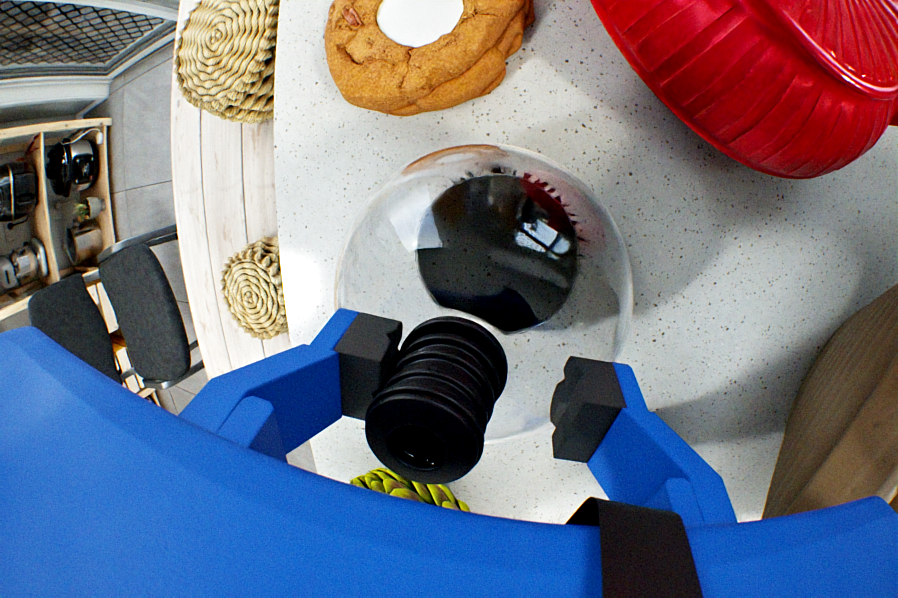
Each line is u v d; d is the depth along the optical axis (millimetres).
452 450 53
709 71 71
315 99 167
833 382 91
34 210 1096
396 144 166
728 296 145
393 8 124
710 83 73
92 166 1293
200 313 442
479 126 153
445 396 53
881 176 82
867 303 109
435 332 75
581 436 66
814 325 129
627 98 129
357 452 250
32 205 1004
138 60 1118
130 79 1180
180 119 344
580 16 120
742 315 145
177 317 968
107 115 1300
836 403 80
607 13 87
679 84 84
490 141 155
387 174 173
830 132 55
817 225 113
